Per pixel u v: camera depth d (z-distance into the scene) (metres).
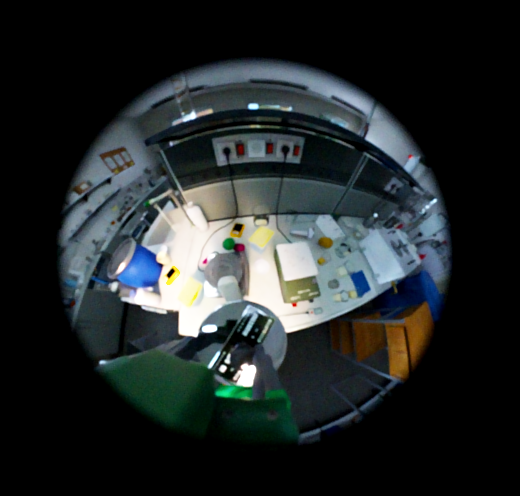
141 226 1.540
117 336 0.644
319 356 0.796
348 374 0.567
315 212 0.711
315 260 0.518
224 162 0.367
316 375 0.666
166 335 0.941
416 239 0.931
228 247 0.501
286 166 0.409
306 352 0.850
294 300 0.353
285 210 0.690
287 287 0.381
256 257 0.543
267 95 1.028
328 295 0.416
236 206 0.582
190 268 0.520
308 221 0.670
